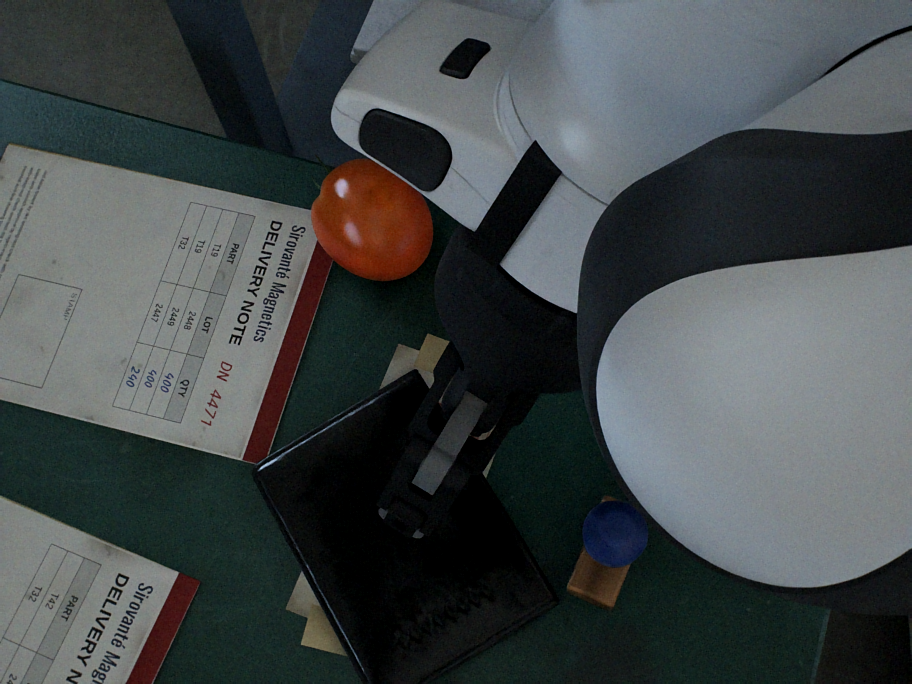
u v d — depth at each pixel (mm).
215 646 570
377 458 586
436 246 642
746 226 198
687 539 227
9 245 656
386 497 435
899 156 181
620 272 219
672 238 209
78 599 580
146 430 611
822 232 189
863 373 187
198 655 569
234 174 666
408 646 554
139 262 647
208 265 644
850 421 191
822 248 188
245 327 629
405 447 404
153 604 577
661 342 209
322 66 999
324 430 596
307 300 632
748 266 197
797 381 193
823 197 190
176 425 611
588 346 229
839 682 1263
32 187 669
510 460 595
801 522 204
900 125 199
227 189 663
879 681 1261
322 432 596
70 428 616
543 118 321
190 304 636
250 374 618
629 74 292
